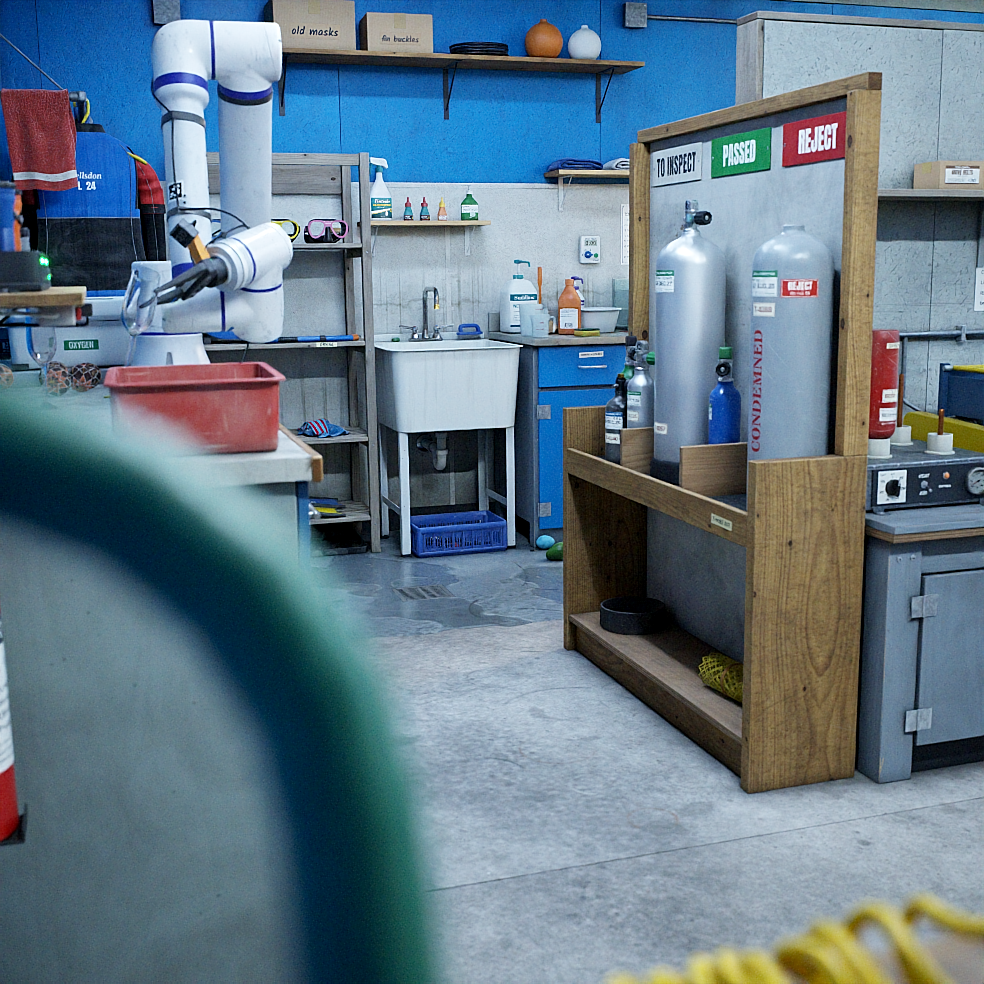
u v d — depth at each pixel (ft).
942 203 11.109
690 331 10.549
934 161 10.550
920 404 11.391
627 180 19.099
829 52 10.522
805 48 10.449
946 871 8.075
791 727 9.326
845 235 8.855
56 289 6.960
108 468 0.627
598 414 12.516
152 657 6.098
